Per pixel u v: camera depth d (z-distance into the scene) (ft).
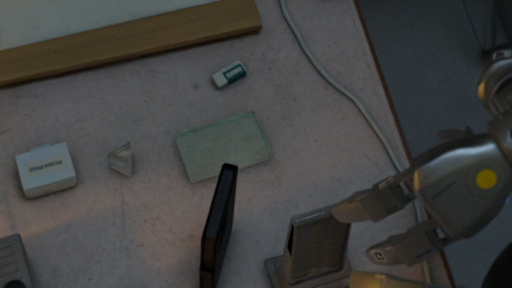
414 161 3.296
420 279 4.117
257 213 4.231
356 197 3.384
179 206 4.239
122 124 4.400
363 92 4.484
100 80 4.492
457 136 3.489
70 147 4.349
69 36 4.494
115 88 4.475
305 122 4.416
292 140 4.378
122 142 4.363
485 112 7.735
